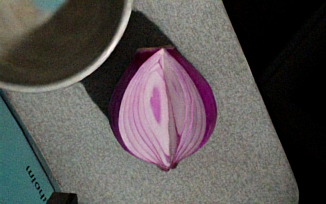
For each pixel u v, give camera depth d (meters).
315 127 0.587
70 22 0.332
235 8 1.191
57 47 0.327
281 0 1.179
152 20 0.346
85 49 0.309
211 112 0.295
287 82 0.990
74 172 0.367
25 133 0.358
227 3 1.191
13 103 0.360
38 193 0.334
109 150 0.362
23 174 0.326
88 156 0.364
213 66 0.347
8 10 0.333
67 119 0.361
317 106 0.893
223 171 0.357
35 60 0.318
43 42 0.331
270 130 0.352
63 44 0.327
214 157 0.356
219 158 0.356
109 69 0.353
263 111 0.351
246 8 1.189
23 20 0.335
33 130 0.365
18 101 0.363
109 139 0.361
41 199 0.334
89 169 0.365
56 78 0.292
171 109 0.310
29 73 0.303
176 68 0.301
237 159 0.355
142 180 0.363
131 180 0.364
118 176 0.364
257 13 1.188
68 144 0.364
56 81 0.286
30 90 0.287
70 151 0.365
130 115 0.302
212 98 0.303
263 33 1.193
